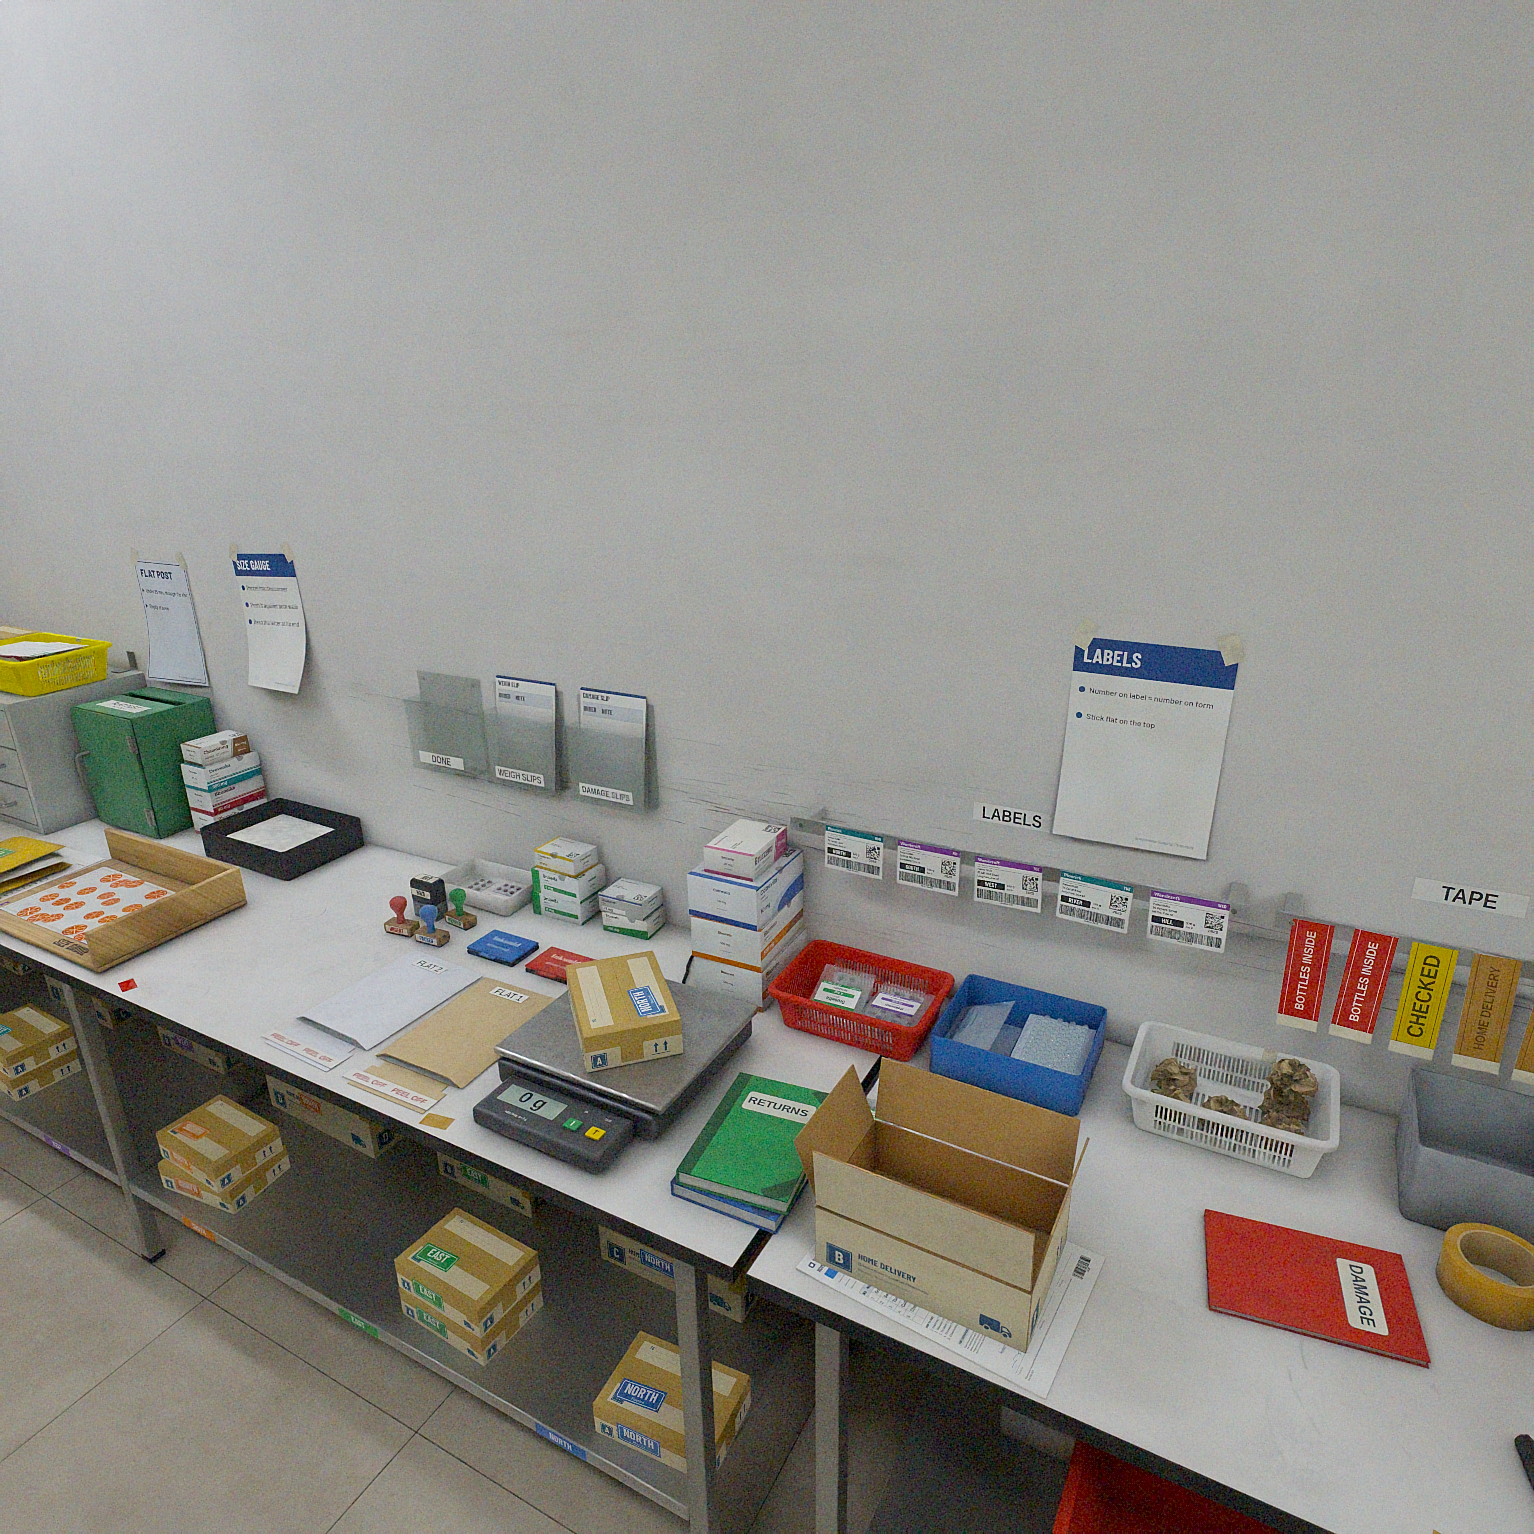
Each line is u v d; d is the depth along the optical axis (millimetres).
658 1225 1238
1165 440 1278
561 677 1899
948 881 1542
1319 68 1093
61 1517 1650
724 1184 1242
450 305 1755
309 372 1971
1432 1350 1057
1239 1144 1311
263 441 2097
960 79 1264
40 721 2370
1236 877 1404
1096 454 1322
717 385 1556
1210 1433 978
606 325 1618
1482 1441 965
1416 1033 1280
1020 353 1329
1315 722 1295
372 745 2232
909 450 1442
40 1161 2434
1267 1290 1121
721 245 1483
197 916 1964
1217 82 1139
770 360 1501
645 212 1525
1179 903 1377
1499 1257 1143
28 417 2485
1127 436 1298
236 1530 1625
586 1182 1309
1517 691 1180
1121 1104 1430
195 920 1961
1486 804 1231
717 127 1431
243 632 2332
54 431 2449
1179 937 1392
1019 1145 1193
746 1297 1714
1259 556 1267
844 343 1439
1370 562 1211
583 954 1847
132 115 1988
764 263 1460
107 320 2221
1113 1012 1560
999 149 1267
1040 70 1219
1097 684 1413
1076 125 1219
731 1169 1265
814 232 1411
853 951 1700
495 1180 1966
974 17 1235
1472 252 1078
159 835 2379
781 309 1469
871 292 1398
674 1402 1519
